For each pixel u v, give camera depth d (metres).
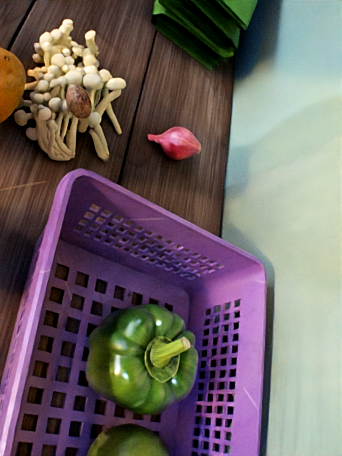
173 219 0.336
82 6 0.451
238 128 0.573
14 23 0.383
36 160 0.363
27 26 0.393
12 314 0.313
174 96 0.516
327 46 0.500
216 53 0.556
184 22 0.521
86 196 0.309
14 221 0.335
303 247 0.408
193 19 0.518
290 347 0.371
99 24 0.462
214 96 0.576
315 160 0.441
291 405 0.345
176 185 0.475
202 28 0.526
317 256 0.390
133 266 0.394
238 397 0.359
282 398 0.354
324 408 0.322
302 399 0.340
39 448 0.294
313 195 0.424
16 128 0.358
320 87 0.480
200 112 0.543
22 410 0.294
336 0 0.522
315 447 0.312
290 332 0.378
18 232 0.335
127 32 0.490
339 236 0.380
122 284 0.386
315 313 0.366
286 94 0.524
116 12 0.487
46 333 0.324
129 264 0.391
